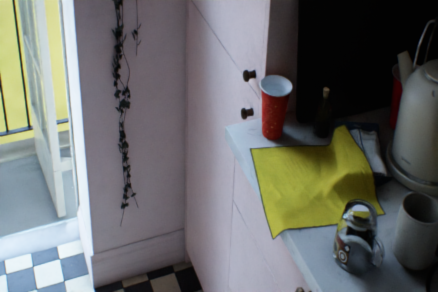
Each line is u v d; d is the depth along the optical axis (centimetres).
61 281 240.7
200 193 217.1
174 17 202.8
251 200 148.8
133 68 205.1
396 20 156.3
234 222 162.7
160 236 241.5
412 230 114.9
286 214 130.0
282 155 144.8
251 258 154.4
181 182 234.5
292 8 145.3
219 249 205.4
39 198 274.9
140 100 211.6
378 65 158.5
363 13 151.7
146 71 207.6
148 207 233.5
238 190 156.4
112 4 192.4
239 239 160.9
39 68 244.4
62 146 301.2
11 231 259.2
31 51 253.9
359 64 156.1
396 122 141.1
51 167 256.1
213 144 195.8
